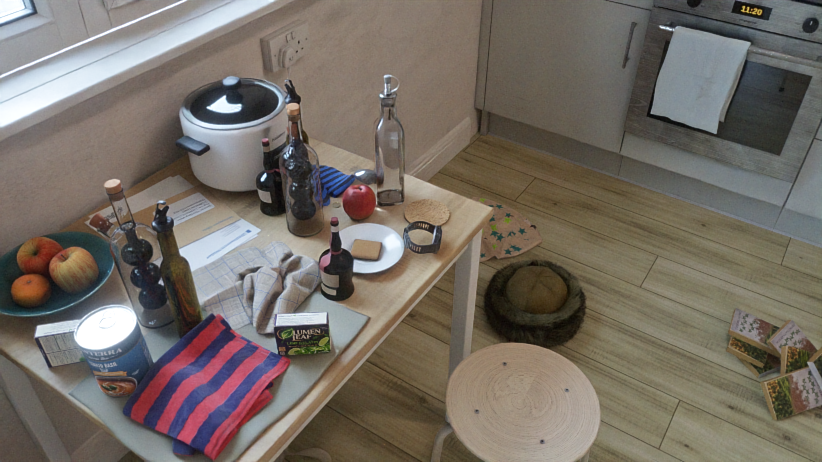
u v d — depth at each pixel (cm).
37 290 119.2
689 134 244.2
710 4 217.5
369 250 132.5
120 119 145.6
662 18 228.1
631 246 249.9
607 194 274.1
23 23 131.1
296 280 124.4
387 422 191.4
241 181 144.2
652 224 259.8
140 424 103.9
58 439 151.5
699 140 243.3
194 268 130.5
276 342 112.1
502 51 273.6
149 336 117.1
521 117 285.3
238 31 165.1
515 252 244.3
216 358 112.1
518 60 271.8
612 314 223.8
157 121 154.1
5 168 128.0
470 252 149.5
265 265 124.0
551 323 206.5
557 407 141.9
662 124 247.9
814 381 195.0
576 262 243.0
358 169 156.6
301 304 123.5
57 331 108.8
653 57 236.7
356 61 210.7
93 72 131.8
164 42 142.4
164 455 99.8
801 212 241.0
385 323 120.5
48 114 122.6
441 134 279.2
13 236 134.3
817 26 202.5
